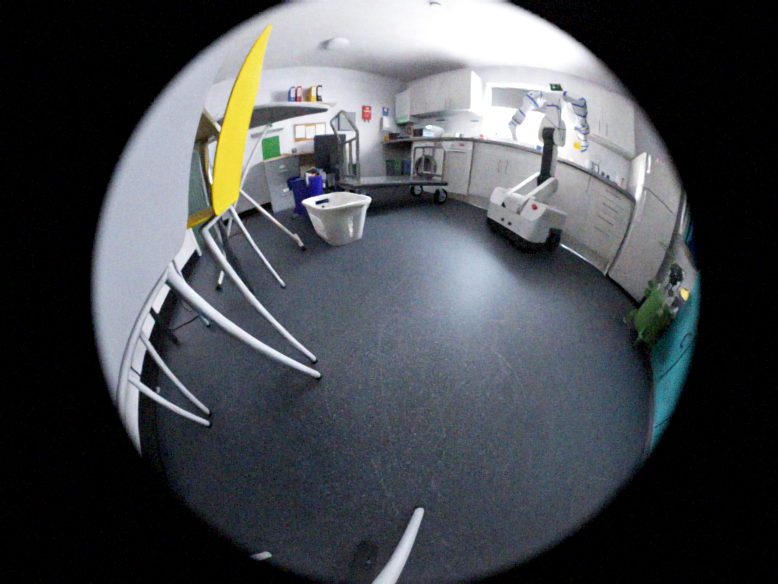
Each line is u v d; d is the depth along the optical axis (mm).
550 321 556
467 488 188
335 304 628
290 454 235
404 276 768
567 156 1025
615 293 707
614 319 504
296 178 1240
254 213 2020
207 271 809
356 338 519
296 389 374
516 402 341
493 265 871
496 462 226
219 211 183
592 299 656
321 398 366
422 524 123
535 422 281
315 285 709
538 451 212
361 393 388
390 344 507
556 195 1126
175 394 194
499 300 658
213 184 130
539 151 1007
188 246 816
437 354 481
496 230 1291
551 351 448
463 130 1952
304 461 230
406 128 2702
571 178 898
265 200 2053
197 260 957
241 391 326
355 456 262
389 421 335
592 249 990
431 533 98
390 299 656
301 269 803
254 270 801
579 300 652
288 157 1532
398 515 147
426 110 1898
